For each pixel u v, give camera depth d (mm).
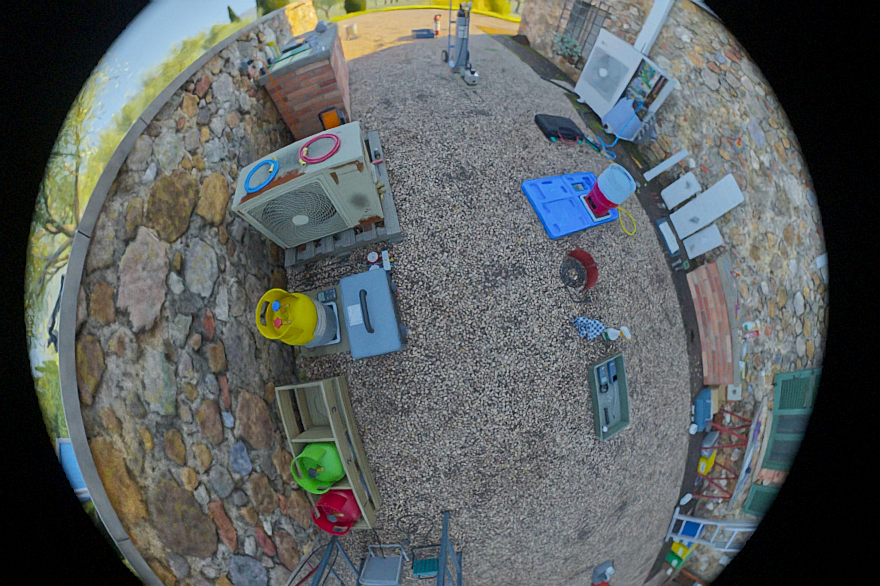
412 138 1619
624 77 1005
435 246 1393
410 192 1486
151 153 297
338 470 847
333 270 1384
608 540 796
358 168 839
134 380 247
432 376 1228
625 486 955
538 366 1220
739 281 750
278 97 1151
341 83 1447
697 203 1066
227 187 818
